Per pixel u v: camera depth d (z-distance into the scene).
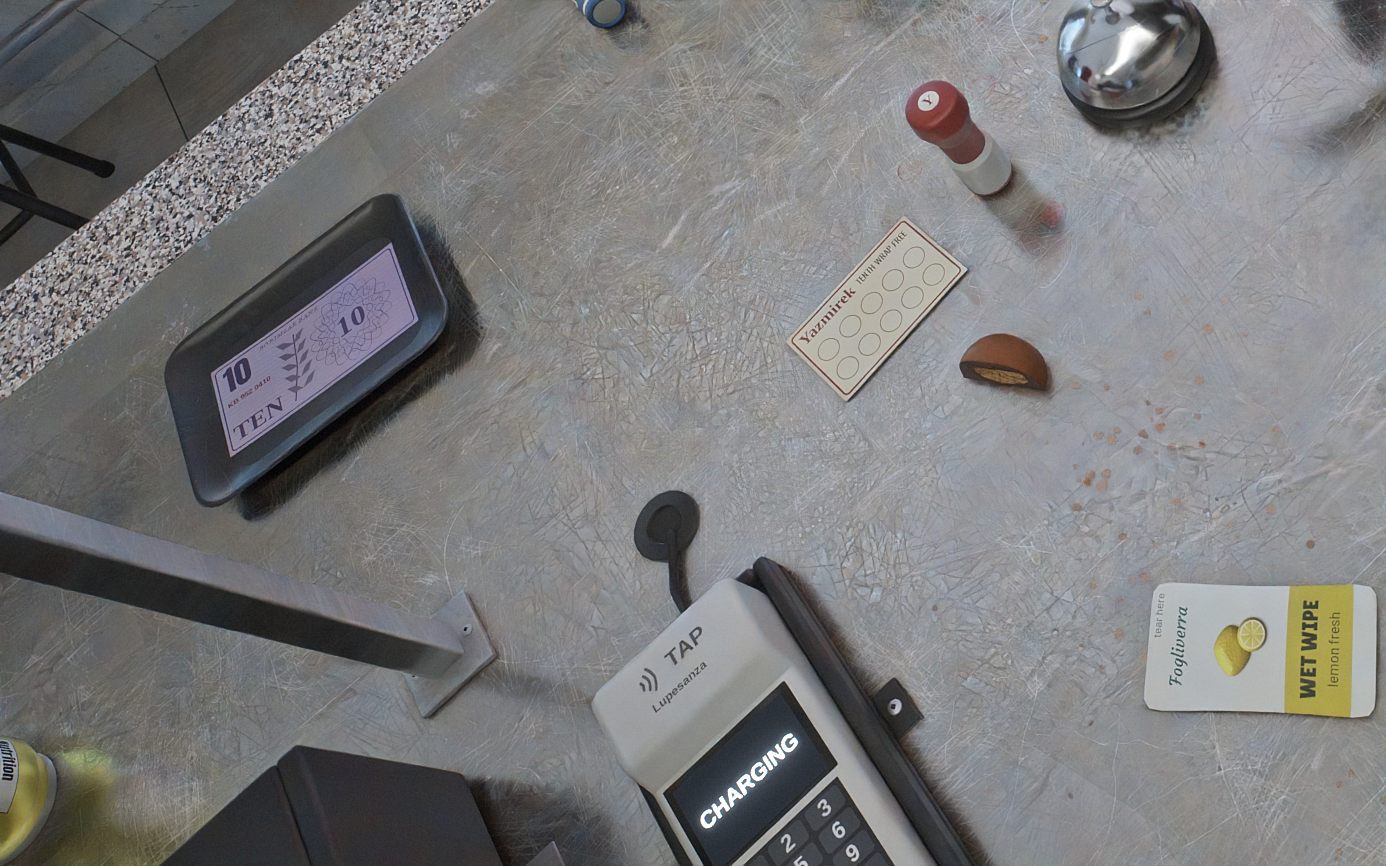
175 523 0.816
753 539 0.710
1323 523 0.636
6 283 2.336
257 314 0.865
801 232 0.793
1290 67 0.757
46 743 0.767
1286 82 0.753
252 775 0.723
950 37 0.831
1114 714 0.621
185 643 0.774
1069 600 0.651
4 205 2.433
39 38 2.371
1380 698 0.594
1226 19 0.783
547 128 0.885
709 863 0.601
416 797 0.642
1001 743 0.628
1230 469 0.660
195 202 0.942
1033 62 0.806
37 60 2.389
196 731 0.745
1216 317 0.699
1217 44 0.777
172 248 0.926
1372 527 0.629
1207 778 0.598
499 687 0.709
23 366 0.912
